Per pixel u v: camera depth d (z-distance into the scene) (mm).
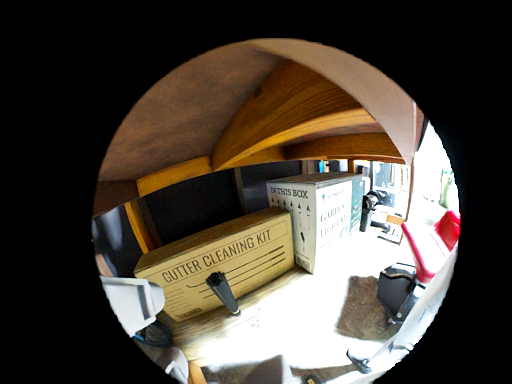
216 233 406
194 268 351
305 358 388
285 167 988
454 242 182
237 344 295
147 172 350
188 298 354
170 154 297
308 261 555
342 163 1422
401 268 600
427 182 1785
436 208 1433
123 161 136
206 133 255
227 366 352
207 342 287
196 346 261
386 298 470
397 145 124
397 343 129
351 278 799
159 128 126
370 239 743
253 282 504
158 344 321
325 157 994
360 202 683
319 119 82
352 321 511
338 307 624
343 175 565
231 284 446
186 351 230
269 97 109
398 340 131
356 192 612
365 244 682
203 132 241
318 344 447
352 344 388
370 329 422
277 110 110
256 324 369
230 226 444
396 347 125
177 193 618
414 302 346
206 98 111
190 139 253
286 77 77
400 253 846
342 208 545
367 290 664
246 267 465
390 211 1060
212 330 336
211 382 239
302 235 533
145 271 249
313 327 546
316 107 76
